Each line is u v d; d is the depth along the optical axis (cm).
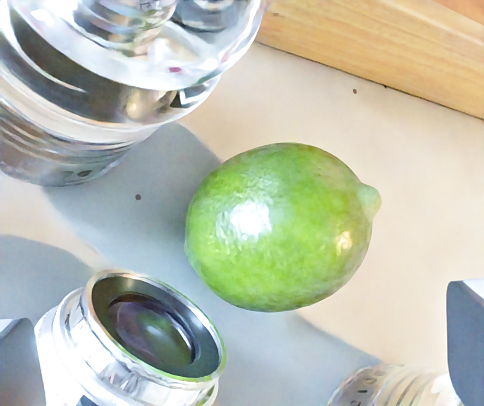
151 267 19.3
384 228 25.6
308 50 24.0
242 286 17.0
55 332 14.3
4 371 9.5
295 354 21.7
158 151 20.4
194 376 14.6
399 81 26.7
